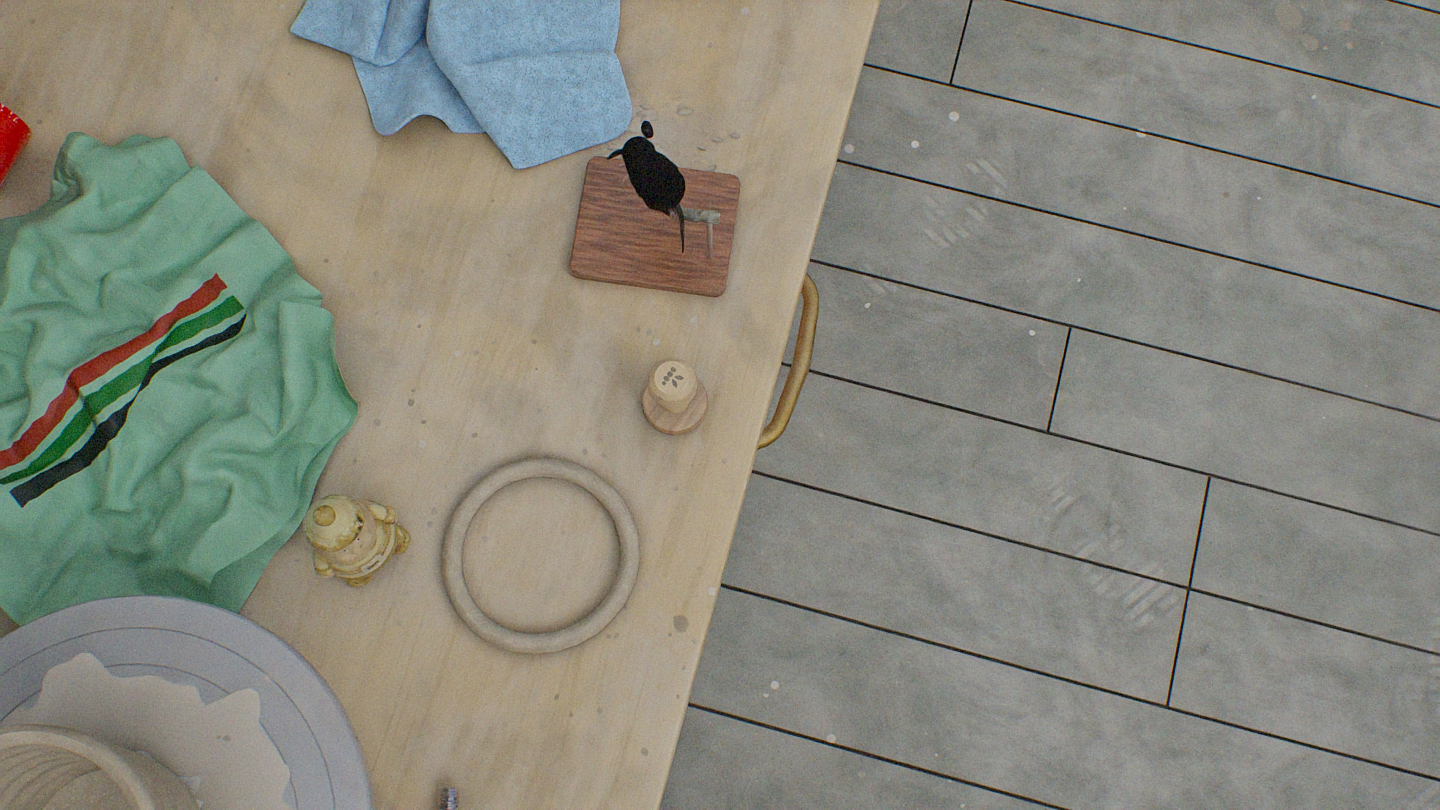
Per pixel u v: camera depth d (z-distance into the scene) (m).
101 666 0.587
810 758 1.536
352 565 0.677
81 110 0.782
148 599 0.595
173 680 0.586
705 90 0.787
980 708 1.552
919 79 1.760
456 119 0.779
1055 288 1.685
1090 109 1.750
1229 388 1.653
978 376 1.655
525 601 0.709
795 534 1.603
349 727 0.582
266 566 0.714
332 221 0.765
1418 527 1.609
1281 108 1.751
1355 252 1.700
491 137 0.768
